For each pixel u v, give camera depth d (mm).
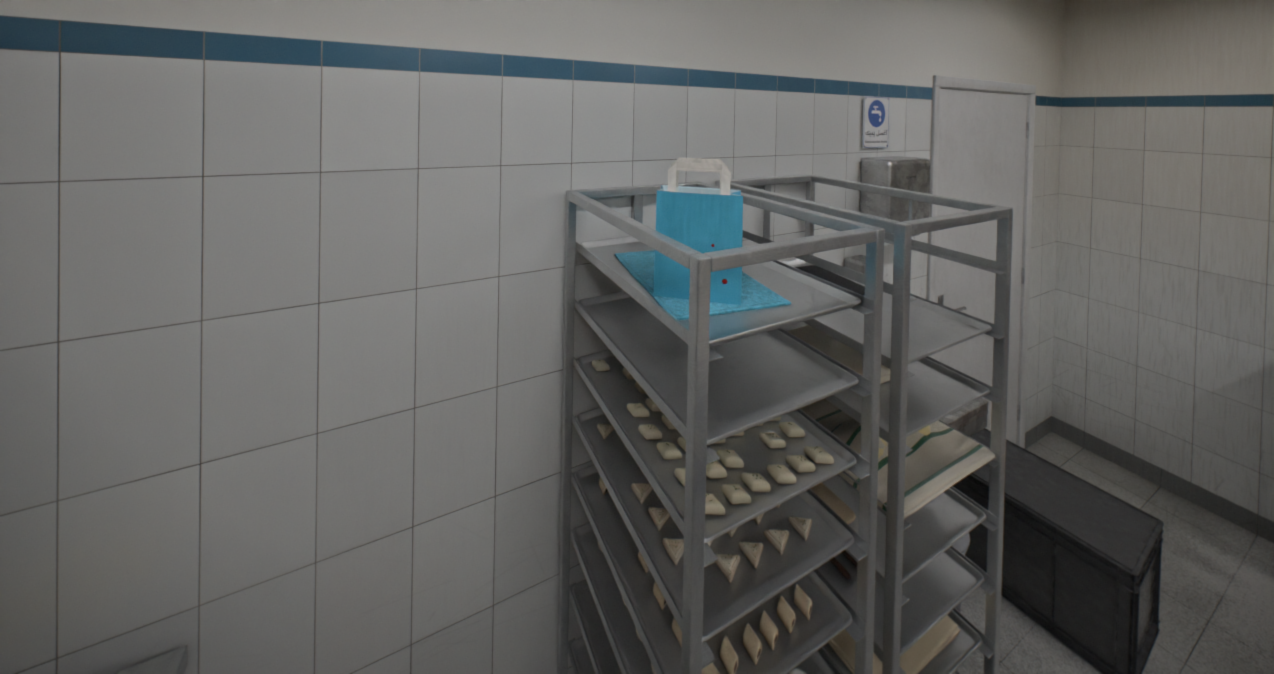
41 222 804
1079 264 2643
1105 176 2549
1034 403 2638
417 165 1086
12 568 796
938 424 1235
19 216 792
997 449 1133
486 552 1180
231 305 929
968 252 2268
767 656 848
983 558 1849
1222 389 2175
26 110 793
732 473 876
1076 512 1710
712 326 801
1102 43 2567
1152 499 2267
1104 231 2550
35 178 799
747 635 862
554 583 1270
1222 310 2178
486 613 1184
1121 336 2484
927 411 1074
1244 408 2118
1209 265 2215
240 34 927
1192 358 2259
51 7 804
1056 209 2723
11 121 785
